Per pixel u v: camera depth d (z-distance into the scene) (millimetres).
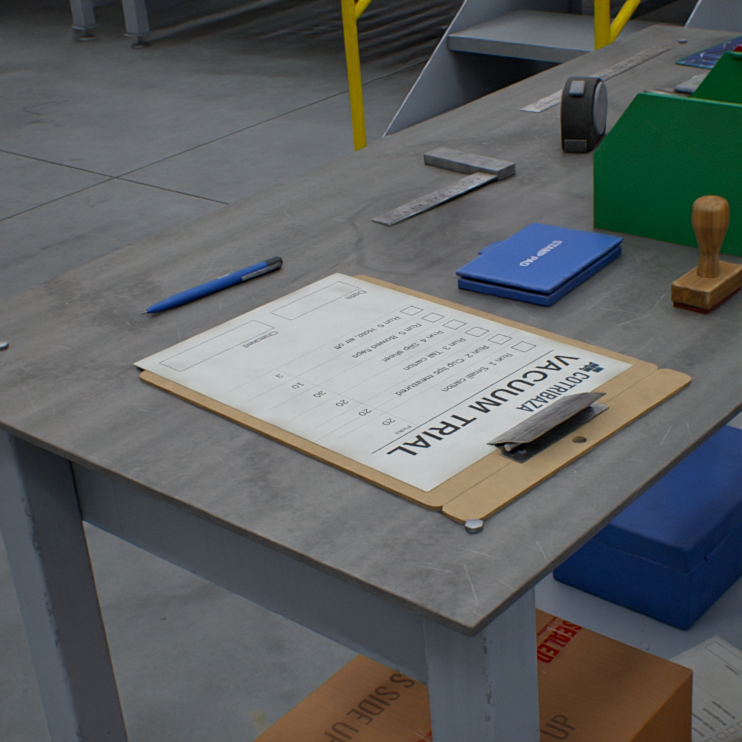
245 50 5638
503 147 1429
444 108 3875
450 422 901
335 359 1000
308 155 4292
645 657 1341
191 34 5989
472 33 3797
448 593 739
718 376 937
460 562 764
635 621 1713
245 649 2089
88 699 1201
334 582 948
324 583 956
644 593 1705
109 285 1172
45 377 1019
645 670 1324
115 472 886
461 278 1103
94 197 4086
